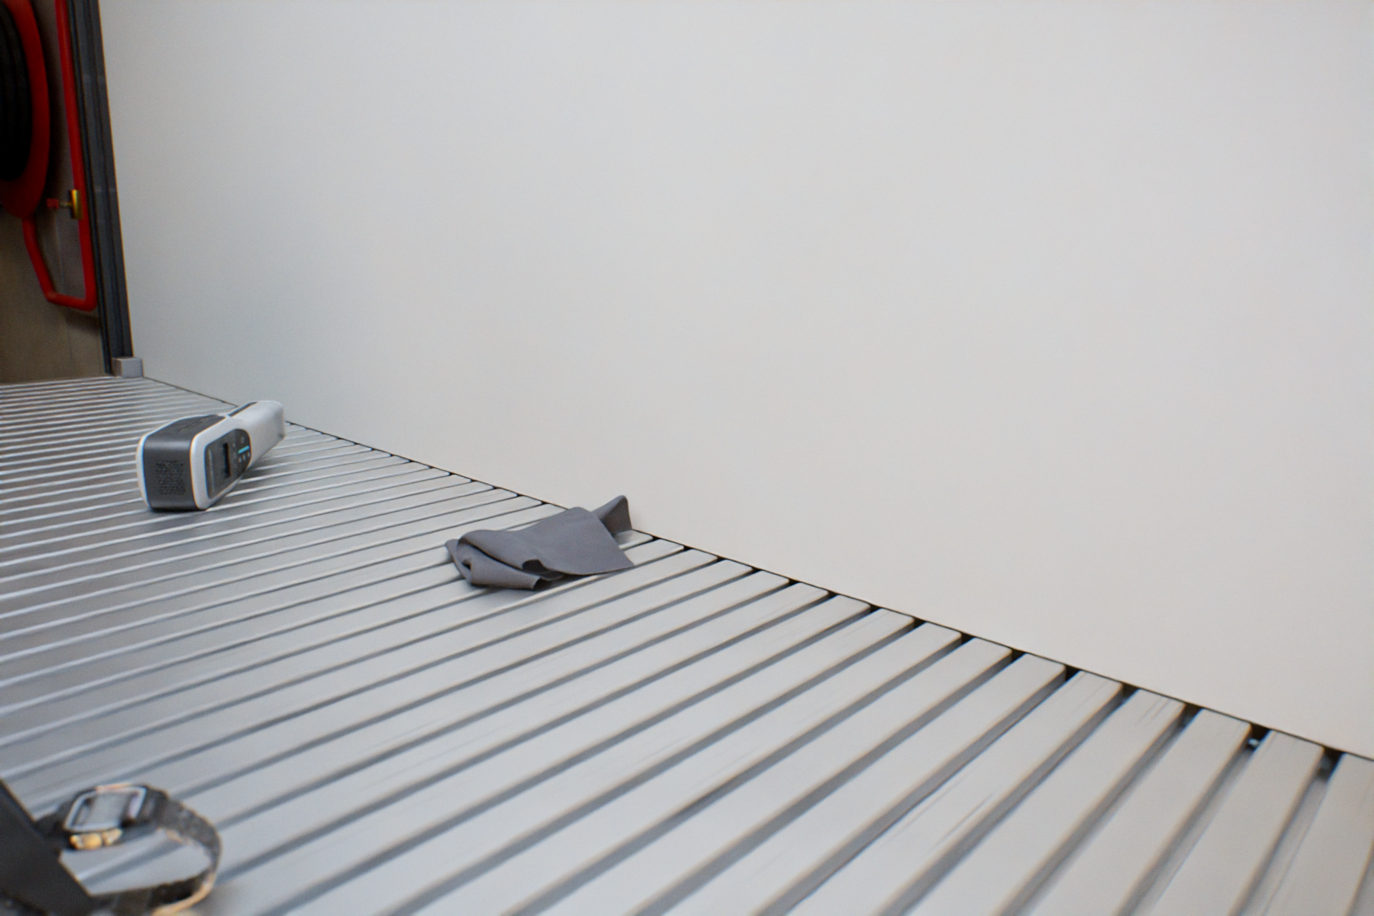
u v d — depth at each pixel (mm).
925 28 610
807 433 713
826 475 708
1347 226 488
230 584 696
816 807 459
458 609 667
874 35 632
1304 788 496
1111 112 549
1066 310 582
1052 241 581
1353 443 500
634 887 401
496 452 948
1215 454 542
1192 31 518
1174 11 521
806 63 667
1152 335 553
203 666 575
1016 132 584
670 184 759
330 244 1077
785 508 737
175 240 1317
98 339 2390
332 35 1013
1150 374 557
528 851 421
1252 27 500
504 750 510
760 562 760
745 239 722
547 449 899
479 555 733
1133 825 454
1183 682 572
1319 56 484
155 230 1351
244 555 753
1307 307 504
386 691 553
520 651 608
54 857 344
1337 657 520
